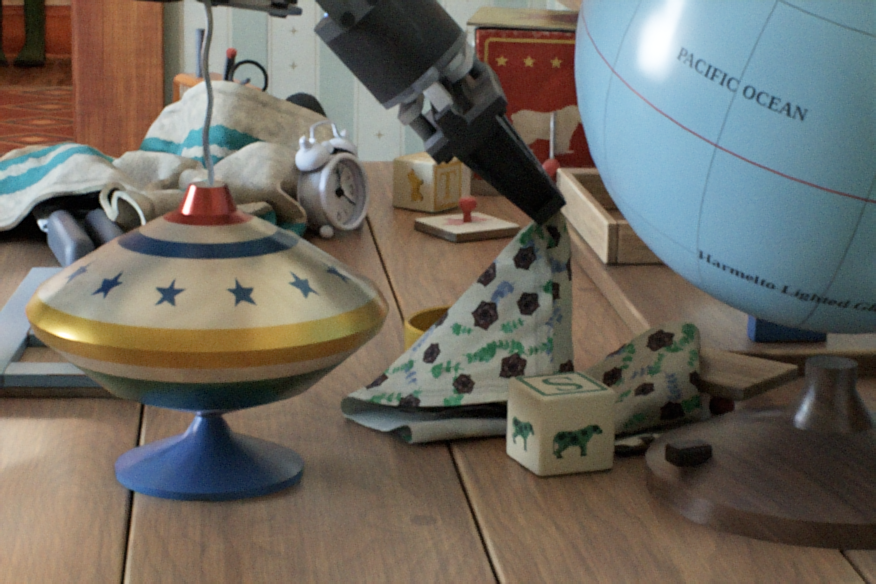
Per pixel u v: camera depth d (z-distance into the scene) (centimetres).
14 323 123.4
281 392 96.0
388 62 104.0
